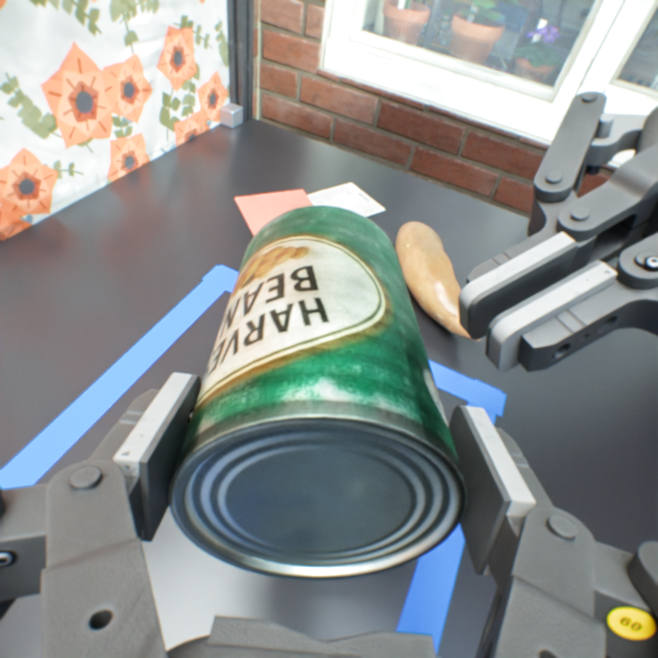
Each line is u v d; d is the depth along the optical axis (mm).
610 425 410
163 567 281
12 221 464
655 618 71
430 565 304
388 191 644
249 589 279
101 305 422
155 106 579
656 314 117
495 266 133
